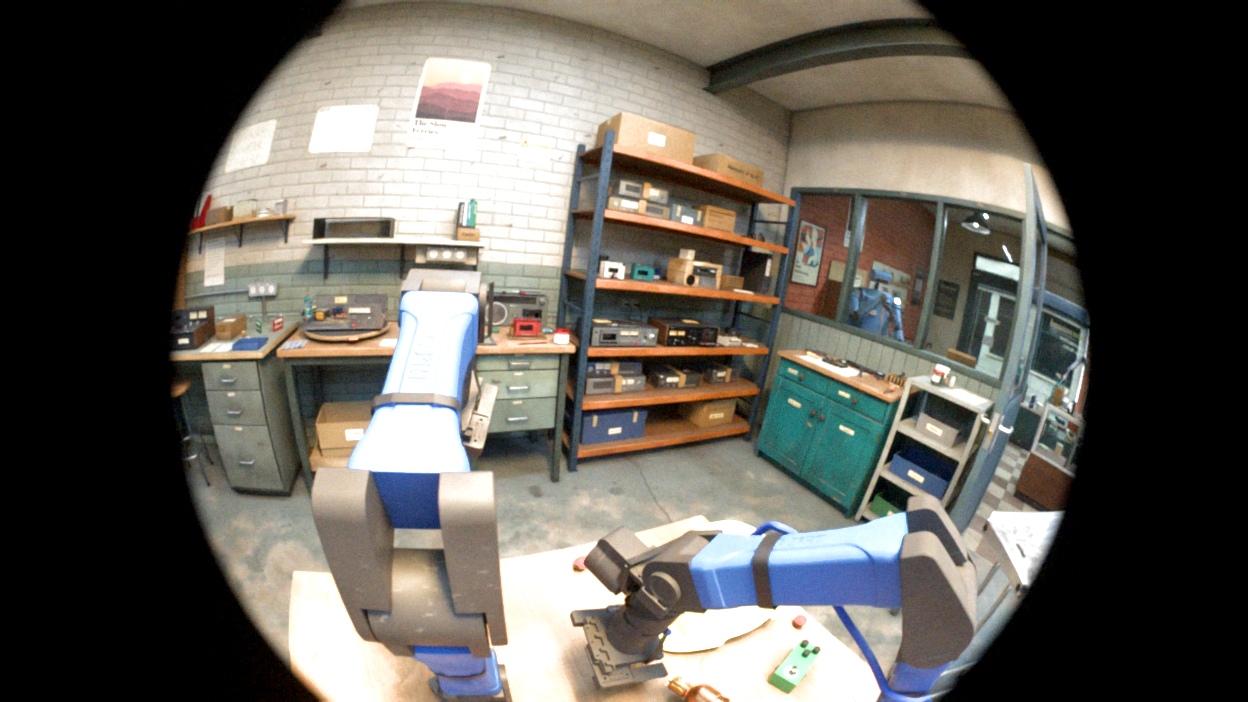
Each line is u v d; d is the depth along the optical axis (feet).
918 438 5.896
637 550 1.309
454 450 0.599
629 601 1.277
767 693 1.413
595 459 8.459
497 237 7.318
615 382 8.072
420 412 0.638
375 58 4.845
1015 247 12.025
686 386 9.244
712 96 8.390
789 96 8.582
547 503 6.725
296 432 4.775
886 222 13.478
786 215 10.292
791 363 8.491
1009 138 4.159
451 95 5.902
